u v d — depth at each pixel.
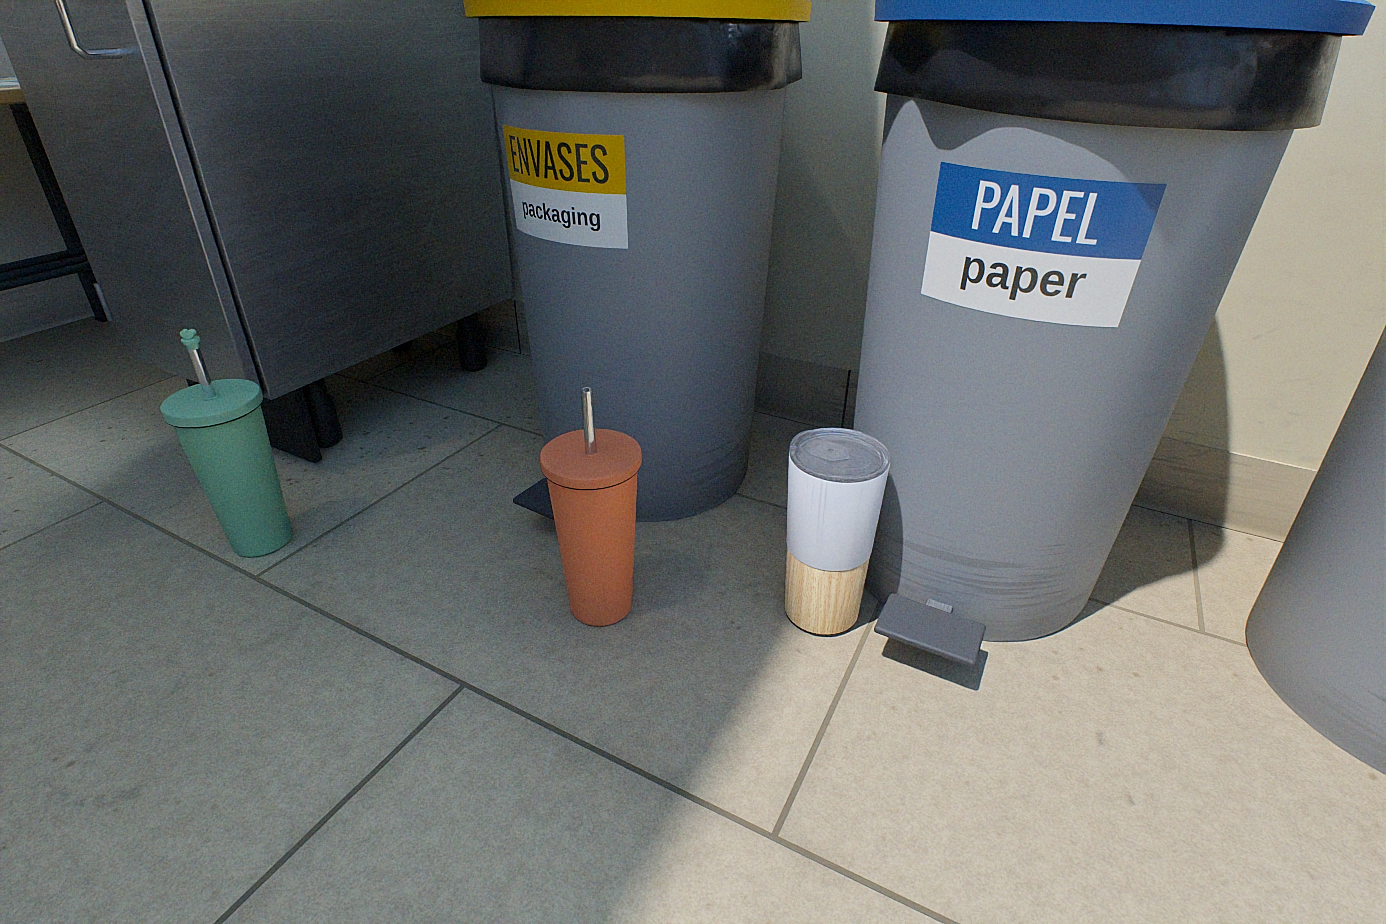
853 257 0.935
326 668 0.656
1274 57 0.419
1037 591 0.659
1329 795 0.554
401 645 0.683
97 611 0.713
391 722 0.606
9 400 1.114
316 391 0.958
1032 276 0.511
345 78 0.839
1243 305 0.757
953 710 0.625
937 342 0.577
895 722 0.614
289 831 0.521
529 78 0.612
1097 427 0.563
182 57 0.684
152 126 0.702
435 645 0.683
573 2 0.561
